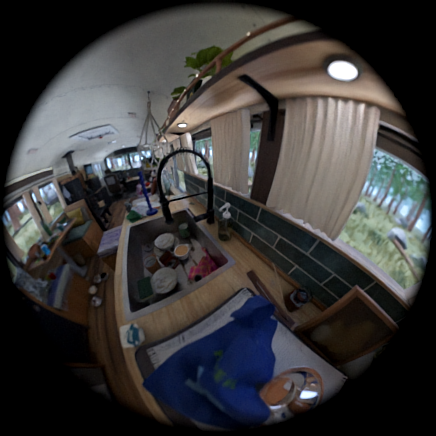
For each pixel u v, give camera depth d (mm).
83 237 982
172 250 666
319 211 191
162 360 105
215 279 353
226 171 423
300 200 224
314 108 111
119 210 2476
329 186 161
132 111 643
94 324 423
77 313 340
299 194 219
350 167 106
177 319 231
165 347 135
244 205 437
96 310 560
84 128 540
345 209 143
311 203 209
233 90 175
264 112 231
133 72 189
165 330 198
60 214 793
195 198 925
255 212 398
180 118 382
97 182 1969
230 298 255
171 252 647
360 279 117
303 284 282
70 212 933
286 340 141
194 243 749
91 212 1374
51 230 537
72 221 799
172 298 283
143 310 231
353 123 65
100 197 2066
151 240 722
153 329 192
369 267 103
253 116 238
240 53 123
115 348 337
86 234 1065
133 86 302
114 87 242
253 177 387
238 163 352
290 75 79
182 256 576
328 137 118
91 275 881
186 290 311
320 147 145
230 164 384
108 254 878
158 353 118
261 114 257
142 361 89
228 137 321
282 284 325
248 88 158
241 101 230
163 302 267
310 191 190
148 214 687
